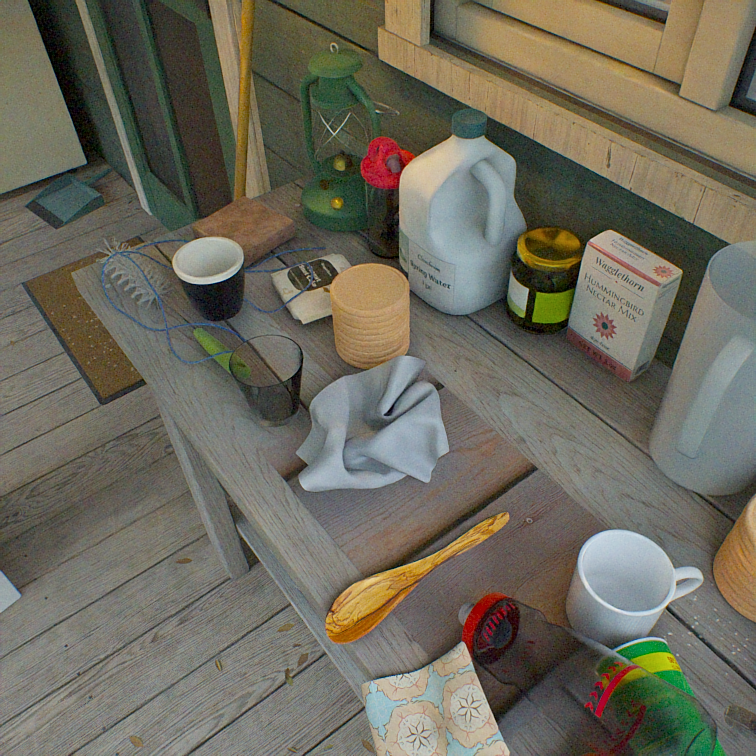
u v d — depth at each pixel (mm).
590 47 889
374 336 893
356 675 1323
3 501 1855
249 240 1090
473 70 985
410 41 1056
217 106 1717
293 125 1514
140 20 1867
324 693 1498
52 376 2159
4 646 1590
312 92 1047
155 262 1109
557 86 934
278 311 1022
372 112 1015
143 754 1429
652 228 879
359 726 1451
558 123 900
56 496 1860
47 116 2739
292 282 1014
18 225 2714
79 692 1516
